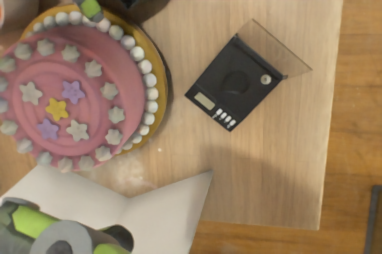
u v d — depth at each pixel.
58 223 0.091
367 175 1.486
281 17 0.452
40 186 0.560
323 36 0.452
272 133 0.516
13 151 0.618
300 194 0.546
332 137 1.451
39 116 0.427
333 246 1.653
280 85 0.486
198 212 0.468
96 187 0.603
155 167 0.576
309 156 0.519
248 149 0.533
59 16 0.436
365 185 1.505
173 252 0.418
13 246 0.094
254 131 0.520
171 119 0.537
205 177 0.545
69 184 0.586
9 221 0.097
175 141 0.551
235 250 1.770
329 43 0.454
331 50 0.457
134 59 0.440
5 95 0.425
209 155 0.549
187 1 0.466
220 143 0.537
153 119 0.471
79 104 0.411
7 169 0.637
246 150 0.534
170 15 0.478
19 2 0.458
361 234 1.600
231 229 1.725
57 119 0.420
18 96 0.422
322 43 0.455
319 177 0.529
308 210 0.554
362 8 1.249
